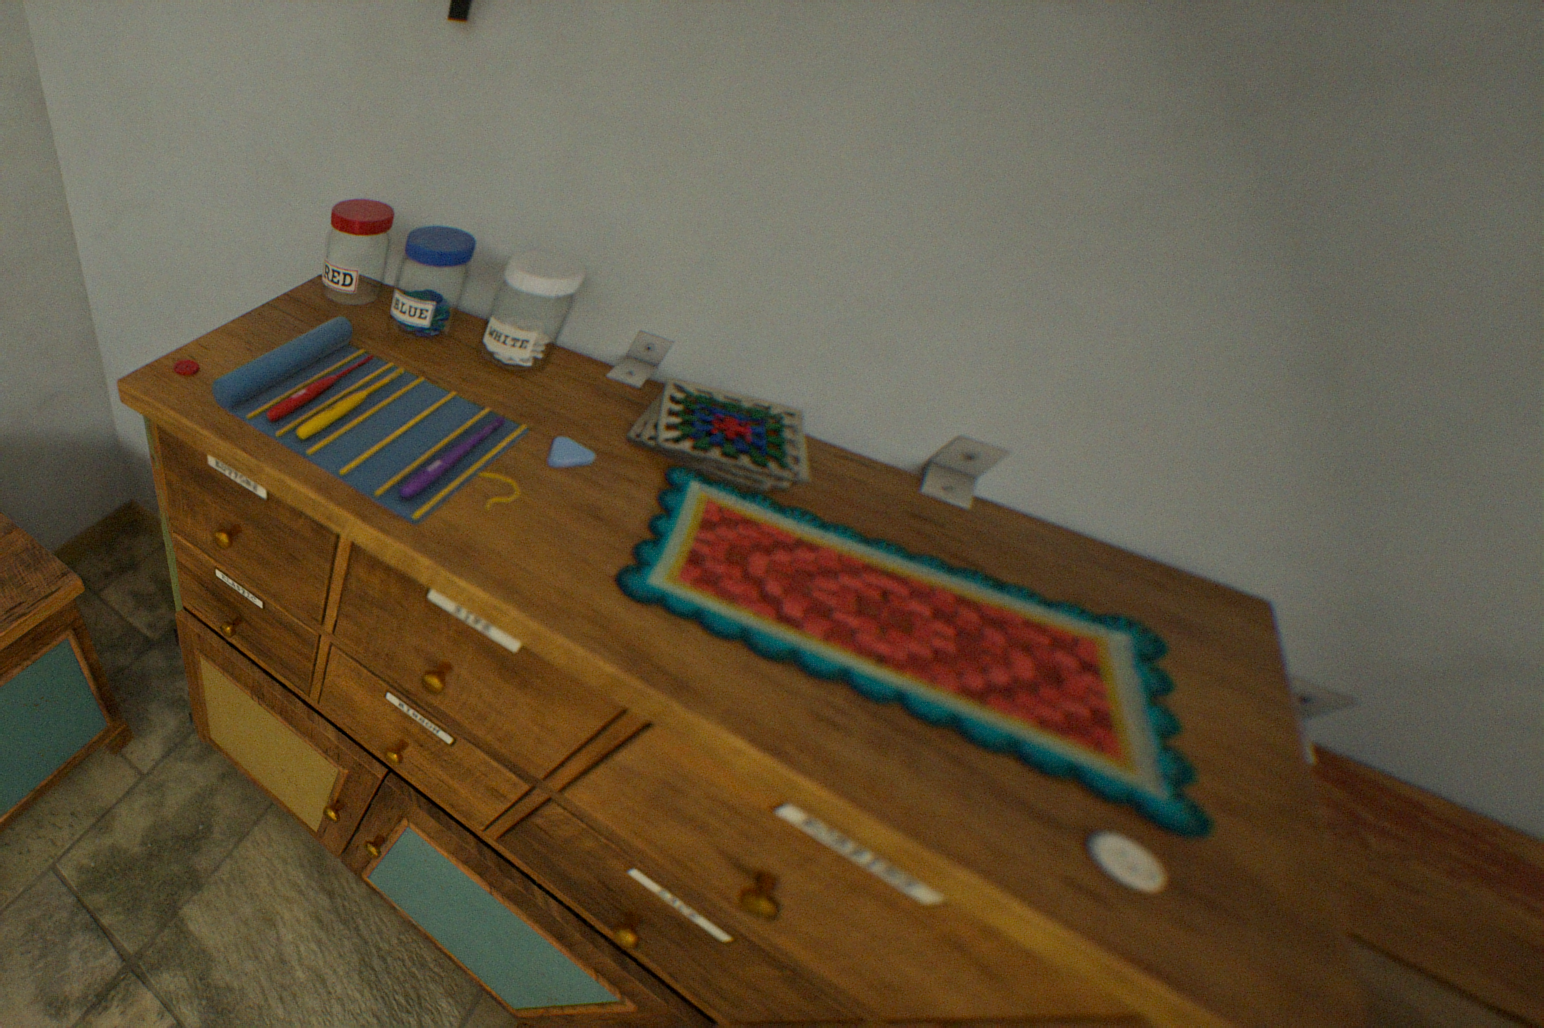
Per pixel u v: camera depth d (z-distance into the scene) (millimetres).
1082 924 262
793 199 431
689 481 444
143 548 1561
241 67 659
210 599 732
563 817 492
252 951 979
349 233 569
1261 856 280
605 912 535
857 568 396
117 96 804
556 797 485
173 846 1084
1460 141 275
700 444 459
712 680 342
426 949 980
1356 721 397
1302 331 329
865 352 453
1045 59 333
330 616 561
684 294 508
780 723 324
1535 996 311
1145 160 330
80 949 981
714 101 429
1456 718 369
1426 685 369
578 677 370
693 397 505
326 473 460
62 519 1431
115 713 1103
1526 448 306
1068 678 338
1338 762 393
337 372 547
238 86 675
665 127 455
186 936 993
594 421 502
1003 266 385
